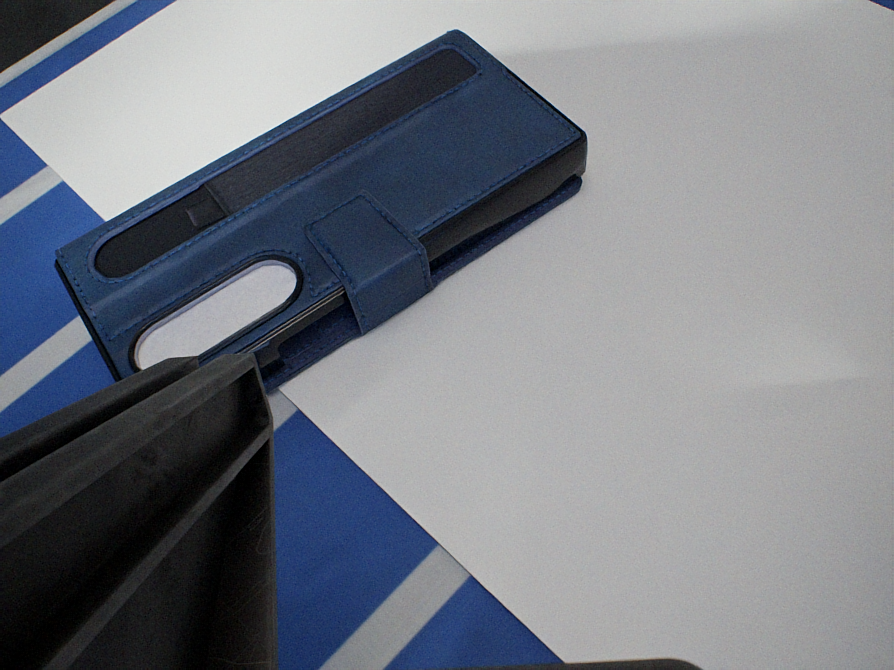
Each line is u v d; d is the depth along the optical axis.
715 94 0.265
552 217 0.244
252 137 0.275
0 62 1.320
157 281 0.219
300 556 0.197
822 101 0.259
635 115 0.263
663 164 0.251
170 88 0.293
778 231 0.233
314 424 0.216
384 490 0.202
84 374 0.232
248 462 0.106
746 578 0.182
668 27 0.284
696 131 0.257
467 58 0.254
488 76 0.249
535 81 0.276
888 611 0.175
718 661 0.174
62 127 0.287
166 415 0.078
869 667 0.170
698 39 0.280
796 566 0.183
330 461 0.210
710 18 0.285
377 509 0.202
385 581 0.192
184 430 0.087
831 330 0.214
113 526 0.068
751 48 0.275
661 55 0.277
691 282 0.226
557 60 0.281
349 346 0.226
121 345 0.209
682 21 0.285
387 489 0.202
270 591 0.095
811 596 0.179
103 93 0.295
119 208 0.263
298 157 0.240
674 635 0.177
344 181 0.232
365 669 0.182
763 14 0.284
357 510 0.202
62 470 0.059
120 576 0.063
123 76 0.299
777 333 0.215
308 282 0.215
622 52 0.280
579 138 0.233
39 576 0.056
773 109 0.259
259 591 0.095
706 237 0.234
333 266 0.214
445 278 0.235
